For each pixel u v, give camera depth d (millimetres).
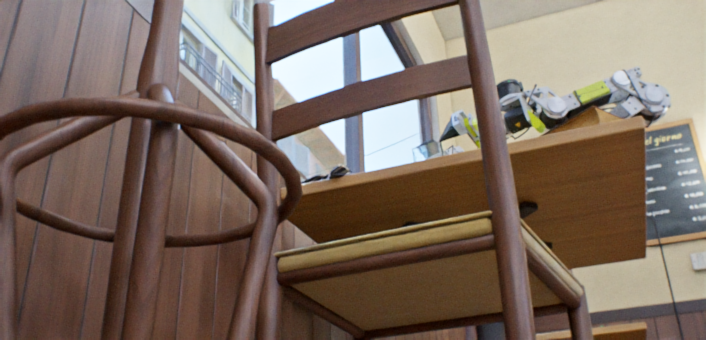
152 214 573
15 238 650
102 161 1033
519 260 787
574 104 1617
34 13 953
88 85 1035
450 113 4102
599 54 3952
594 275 3432
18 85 899
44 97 941
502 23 4274
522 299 762
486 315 1147
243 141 629
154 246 568
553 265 956
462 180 1326
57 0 1004
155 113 584
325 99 984
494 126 856
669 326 3196
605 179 1336
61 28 1001
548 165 1276
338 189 1351
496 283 994
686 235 3323
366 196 1384
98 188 1012
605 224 1550
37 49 946
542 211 1473
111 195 1038
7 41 895
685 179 3446
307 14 1047
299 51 1031
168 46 795
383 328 1223
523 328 744
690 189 3415
